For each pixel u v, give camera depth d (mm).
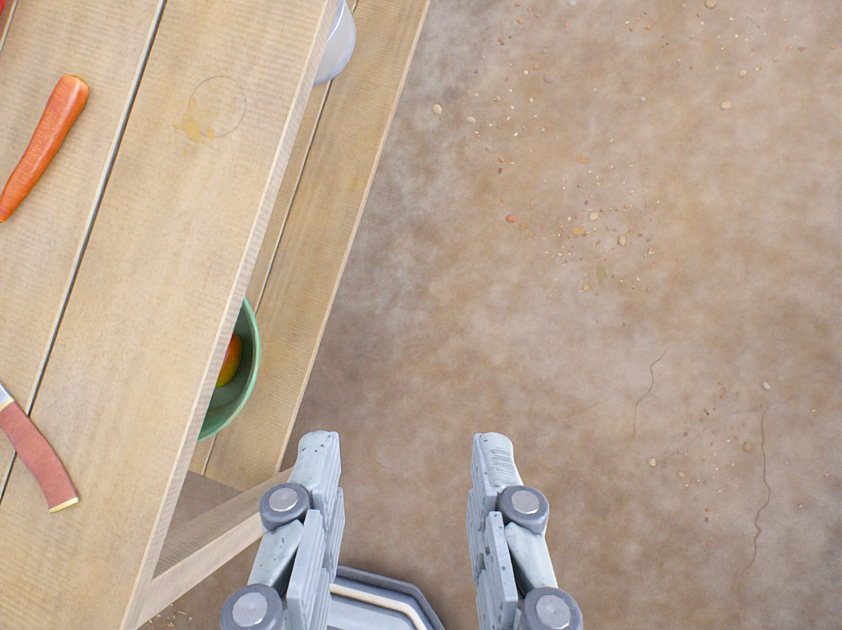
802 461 1112
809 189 1144
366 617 1003
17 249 540
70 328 524
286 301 1103
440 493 1237
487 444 181
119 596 496
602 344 1197
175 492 510
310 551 147
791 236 1144
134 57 531
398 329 1280
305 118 1122
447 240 1273
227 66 514
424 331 1268
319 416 1299
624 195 1210
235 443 1103
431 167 1292
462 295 1258
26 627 510
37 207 539
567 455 1194
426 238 1283
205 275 503
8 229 544
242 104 508
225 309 498
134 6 535
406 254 1288
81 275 526
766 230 1154
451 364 1252
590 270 1212
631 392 1179
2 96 556
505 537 151
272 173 501
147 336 509
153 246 515
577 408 1197
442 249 1274
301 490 163
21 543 517
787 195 1151
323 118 1116
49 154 526
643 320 1185
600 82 1236
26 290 535
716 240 1170
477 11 1298
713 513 1135
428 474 1244
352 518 1269
